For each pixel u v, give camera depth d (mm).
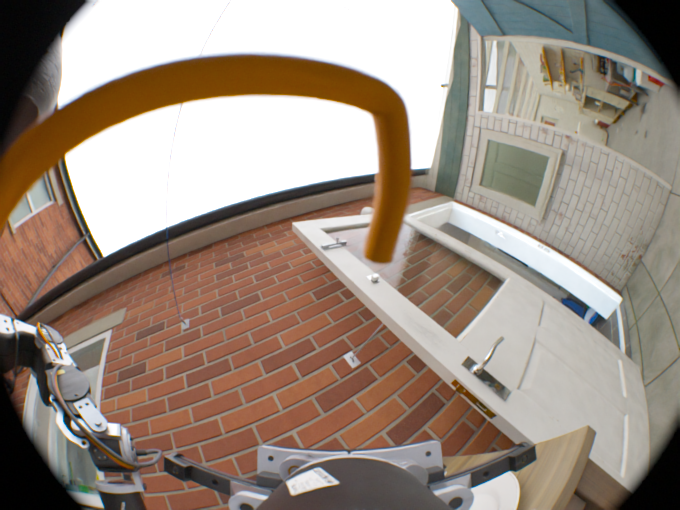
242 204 1421
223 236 1391
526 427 242
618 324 584
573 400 259
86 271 705
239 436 404
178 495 163
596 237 891
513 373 385
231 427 423
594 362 350
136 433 271
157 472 195
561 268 1178
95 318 616
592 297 924
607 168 630
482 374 387
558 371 364
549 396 299
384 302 611
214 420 429
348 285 713
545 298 723
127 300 800
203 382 536
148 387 446
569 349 430
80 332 483
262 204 1518
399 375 608
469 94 1395
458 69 1309
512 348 464
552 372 366
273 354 675
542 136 1035
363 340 732
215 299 890
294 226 1052
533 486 59
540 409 271
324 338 741
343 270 736
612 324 666
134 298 824
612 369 286
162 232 1103
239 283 990
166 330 690
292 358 663
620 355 321
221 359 630
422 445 63
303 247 1274
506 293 730
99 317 634
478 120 1473
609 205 713
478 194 1854
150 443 270
